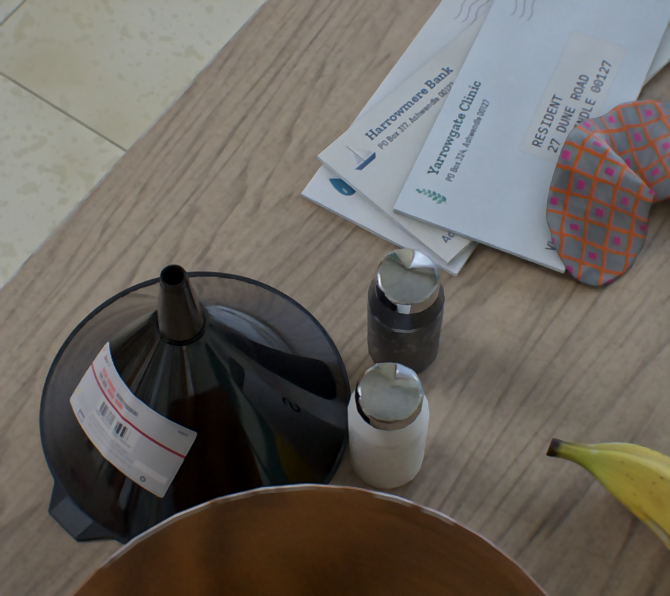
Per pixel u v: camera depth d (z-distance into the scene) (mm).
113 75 1984
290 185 1010
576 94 1028
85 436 896
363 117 1026
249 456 880
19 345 959
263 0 2038
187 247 990
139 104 1963
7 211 1893
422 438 879
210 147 1024
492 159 1005
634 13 1059
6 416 937
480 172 1001
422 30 1062
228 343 861
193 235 994
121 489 888
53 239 993
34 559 895
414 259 891
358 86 1046
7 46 2007
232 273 981
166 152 1023
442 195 993
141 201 1006
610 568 890
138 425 870
